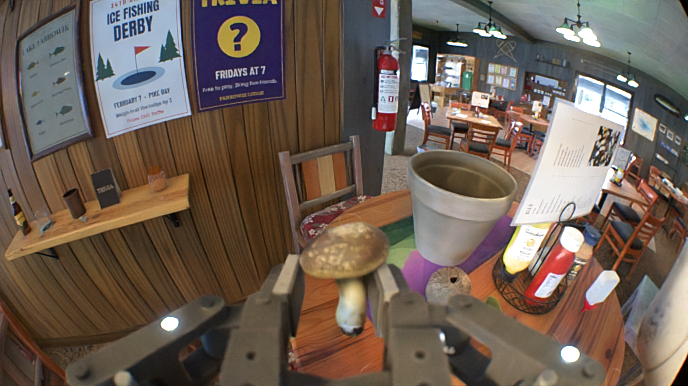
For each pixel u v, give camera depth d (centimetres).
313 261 9.5
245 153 109.0
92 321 90.6
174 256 109.6
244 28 84.0
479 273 48.8
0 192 37.8
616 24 139.0
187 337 5.2
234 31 82.6
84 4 41.9
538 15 304.5
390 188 297.6
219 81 89.0
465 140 324.4
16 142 41.5
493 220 40.7
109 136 72.4
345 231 10.4
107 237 85.6
